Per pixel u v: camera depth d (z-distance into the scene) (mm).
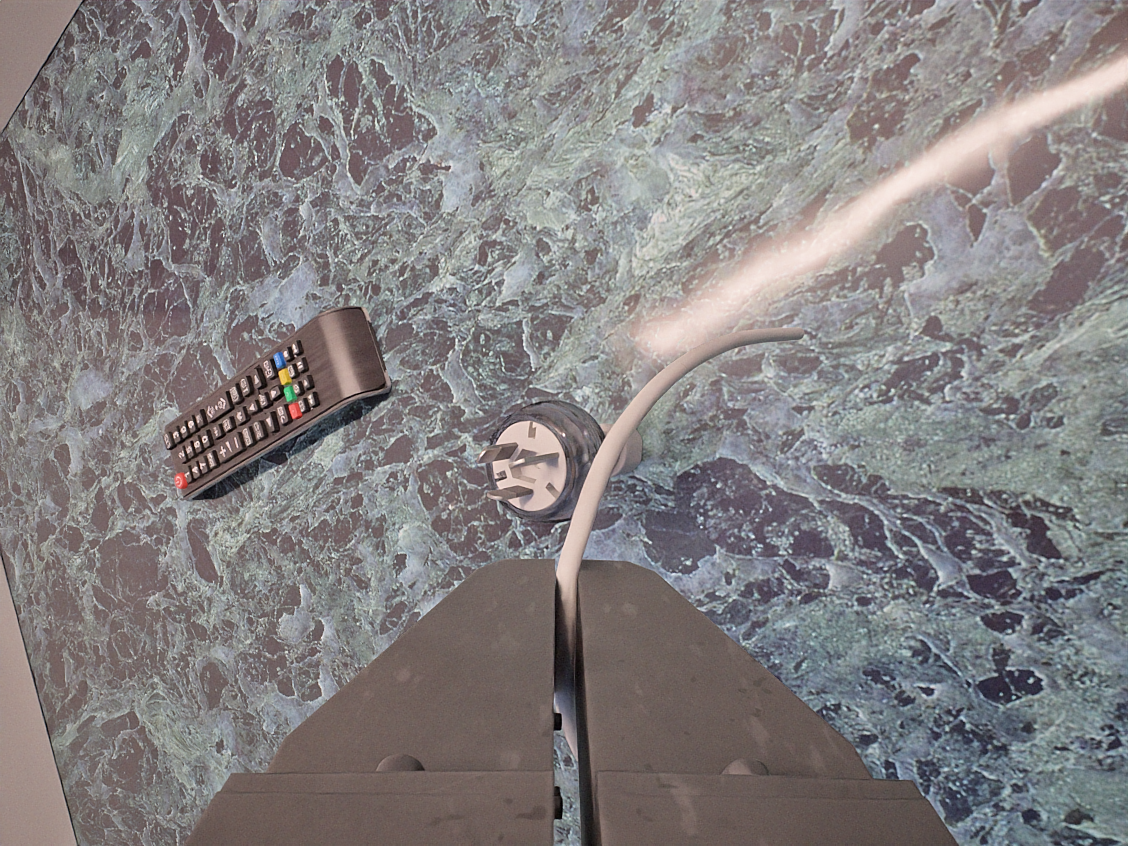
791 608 273
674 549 296
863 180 248
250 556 449
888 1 239
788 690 109
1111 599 220
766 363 270
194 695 495
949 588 244
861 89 246
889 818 75
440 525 363
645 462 300
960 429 238
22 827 586
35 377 581
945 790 249
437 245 349
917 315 242
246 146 419
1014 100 223
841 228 252
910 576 250
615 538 310
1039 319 224
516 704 103
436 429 359
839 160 251
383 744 94
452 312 348
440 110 342
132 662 536
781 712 103
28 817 591
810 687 271
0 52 512
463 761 91
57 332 556
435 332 355
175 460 450
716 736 98
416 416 366
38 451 589
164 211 468
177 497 487
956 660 244
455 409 352
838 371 257
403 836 71
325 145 385
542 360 323
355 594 401
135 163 481
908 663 252
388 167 362
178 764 513
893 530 251
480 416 344
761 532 276
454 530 358
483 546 349
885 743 259
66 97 521
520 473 259
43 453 584
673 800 77
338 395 367
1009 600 235
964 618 242
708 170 276
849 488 258
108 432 528
